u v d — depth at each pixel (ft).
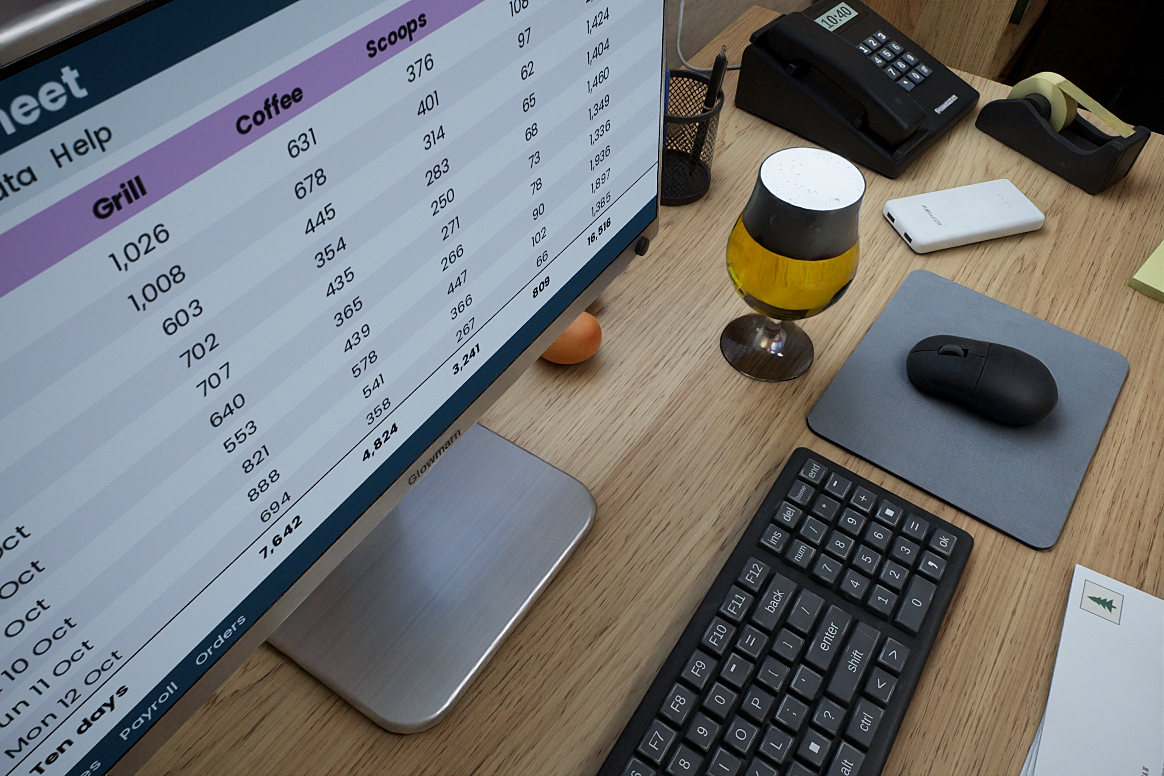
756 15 3.644
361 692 1.724
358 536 1.506
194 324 1.030
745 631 1.785
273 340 1.148
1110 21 6.612
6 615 0.970
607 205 1.791
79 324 0.906
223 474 1.168
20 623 0.990
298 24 0.986
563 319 1.834
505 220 1.497
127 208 0.900
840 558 1.912
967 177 2.948
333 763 1.674
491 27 1.267
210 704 1.740
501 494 2.032
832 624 1.807
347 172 1.141
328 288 1.196
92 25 0.801
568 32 1.434
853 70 2.854
